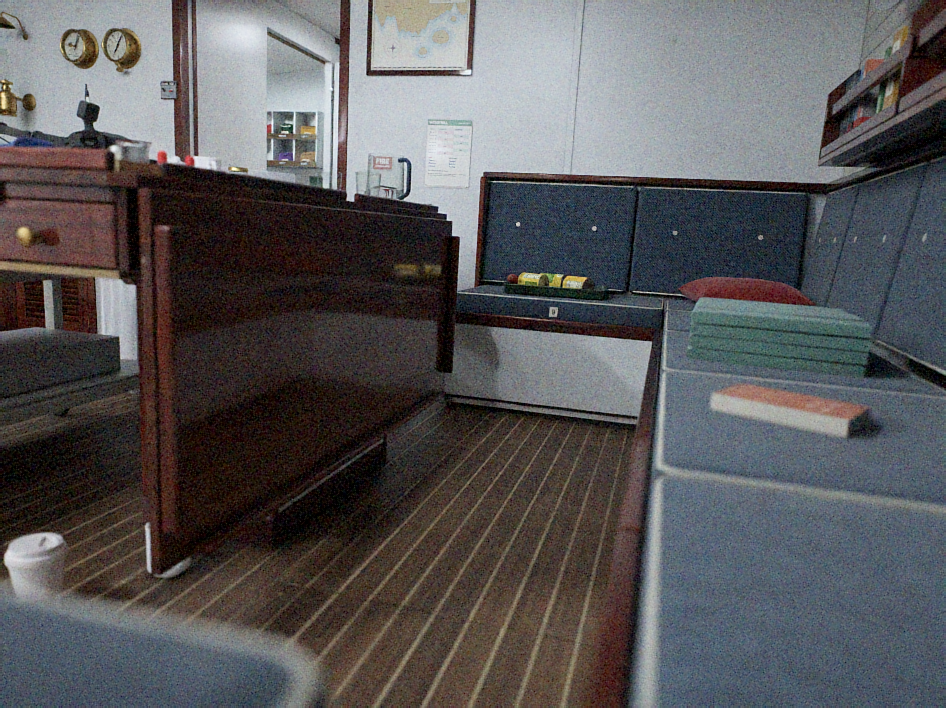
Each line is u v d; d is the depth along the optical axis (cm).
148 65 350.2
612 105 294.1
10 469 183.2
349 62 321.9
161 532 105.2
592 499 186.0
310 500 161.3
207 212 107.8
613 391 255.4
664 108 288.8
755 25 274.9
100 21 353.5
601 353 254.4
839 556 53.0
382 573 139.7
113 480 179.8
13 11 366.6
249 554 144.4
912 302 152.8
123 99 357.3
